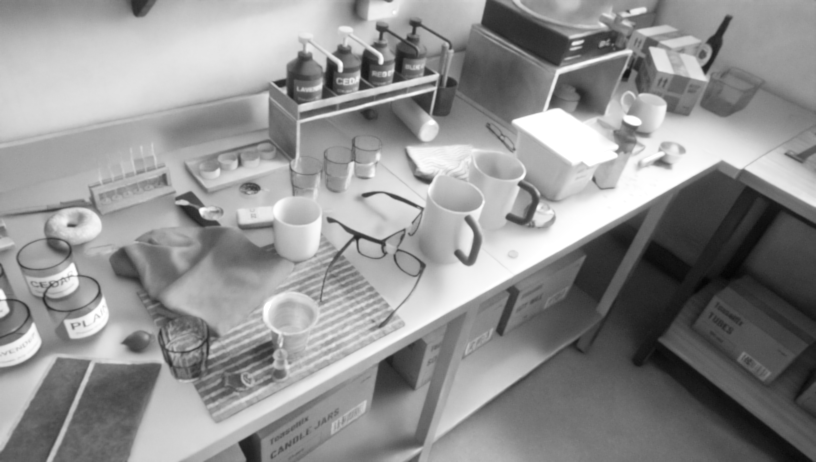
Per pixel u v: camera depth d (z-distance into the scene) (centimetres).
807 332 190.0
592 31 139.8
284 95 119.5
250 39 120.2
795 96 199.7
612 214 129.7
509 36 146.6
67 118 105.6
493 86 153.7
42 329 83.5
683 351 199.4
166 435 74.4
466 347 173.2
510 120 153.1
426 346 152.2
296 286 97.2
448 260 107.3
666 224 253.9
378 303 97.2
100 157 112.2
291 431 132.2
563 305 202.6
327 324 92.0
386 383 166.1
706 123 175.8
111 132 110.7
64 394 76.2
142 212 105.8
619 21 137.8
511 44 145.2
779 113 191.3
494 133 146.9
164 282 92.5
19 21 91.9
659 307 243.0
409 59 134.0
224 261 96.5
